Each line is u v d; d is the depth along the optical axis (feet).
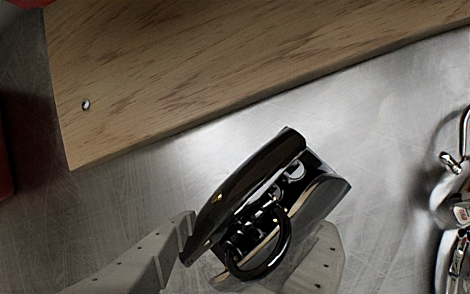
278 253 0.276
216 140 0.525
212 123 0.529
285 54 0.437
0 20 0.679
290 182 0.475
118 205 0.580
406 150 0.435
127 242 0.571
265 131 0.500
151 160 0.561
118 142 0.516
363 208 0.451
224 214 0.361
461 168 0.323
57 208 0.630
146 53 0.507
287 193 0.475
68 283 0.616
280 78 0.438
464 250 0.331
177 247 0.348
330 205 0.397
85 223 0.604
